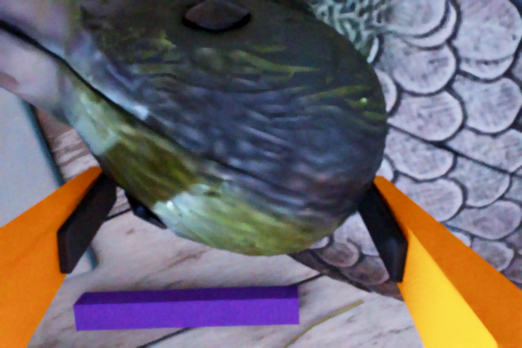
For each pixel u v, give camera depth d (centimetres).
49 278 8.4
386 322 36.2
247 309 34.4
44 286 8.2
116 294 36.2
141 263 36.1
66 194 9.8
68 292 36.9
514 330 6.0
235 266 35.8
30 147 33.4
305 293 36.0
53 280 8.6
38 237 7.9
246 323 34.6
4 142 33.4
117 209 35.3
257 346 37.1
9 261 7.1
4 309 6.9
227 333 37.0
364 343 36.6
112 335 37.5
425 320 7.9
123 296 35.8
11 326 7.1
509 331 5.9
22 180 33.9
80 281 36.7
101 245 36.0
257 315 34.5
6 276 6.9
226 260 35.8
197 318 34.7
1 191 34.2
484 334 6.0
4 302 6.9
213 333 37.0
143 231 35.6
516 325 6.1
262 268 35.8
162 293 35.9
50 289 8.5
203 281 36.2
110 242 35.9
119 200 35.2
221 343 37.2
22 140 33.3
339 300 36.0
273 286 35.9
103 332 37.5
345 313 36.2
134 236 35.7
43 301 8.2
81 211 9.4
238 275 36.0
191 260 35.9
